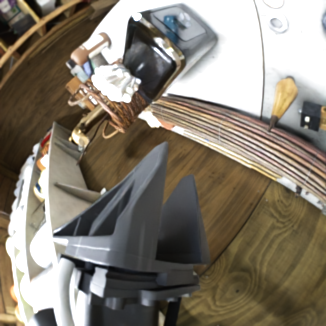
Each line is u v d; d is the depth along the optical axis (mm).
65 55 1076
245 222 391
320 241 221
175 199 124
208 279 338
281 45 111
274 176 380
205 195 484
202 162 556
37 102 1142
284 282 227
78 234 77
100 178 800
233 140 276
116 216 67
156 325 53
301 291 177
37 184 545
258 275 280
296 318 126
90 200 669
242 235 364
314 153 161
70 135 1519
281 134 207
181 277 59
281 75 154
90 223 88
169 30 136
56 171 605
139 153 751
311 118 135
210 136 331
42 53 867
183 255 91
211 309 280
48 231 306
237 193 435
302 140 185
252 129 242
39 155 1048
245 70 198
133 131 892
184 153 619
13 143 1106
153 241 52
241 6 94
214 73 258
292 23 64
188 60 162
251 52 159
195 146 612
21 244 411
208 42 165
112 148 904
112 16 243
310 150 166
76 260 85
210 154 558
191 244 92
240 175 460
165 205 127
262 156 237
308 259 220
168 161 635
